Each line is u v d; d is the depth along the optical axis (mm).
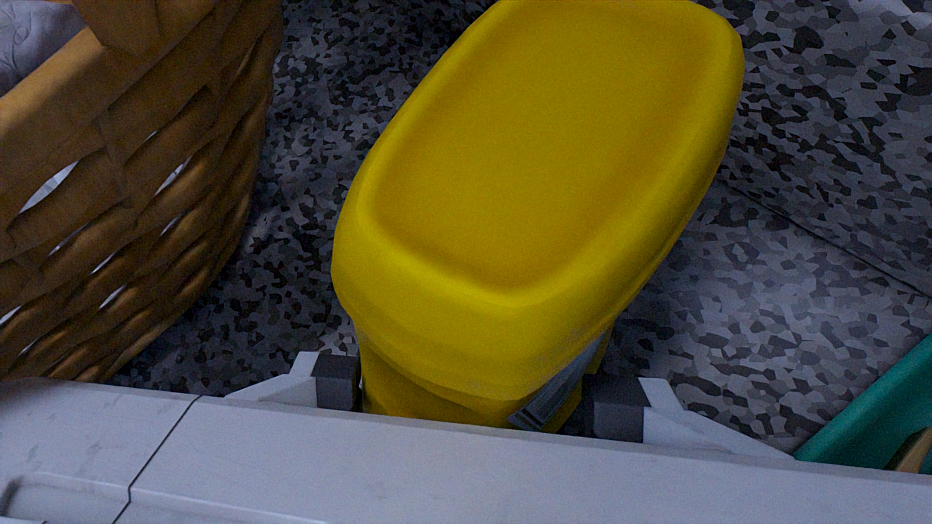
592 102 116
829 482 108
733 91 111
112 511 127
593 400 154
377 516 113
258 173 299
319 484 123
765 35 190
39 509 130
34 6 309
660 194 106
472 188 116
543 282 105
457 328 111
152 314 252
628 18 121
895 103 175
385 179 122
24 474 137
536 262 108
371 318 127
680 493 109
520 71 124
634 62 117
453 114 124
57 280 182
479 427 134
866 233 203
